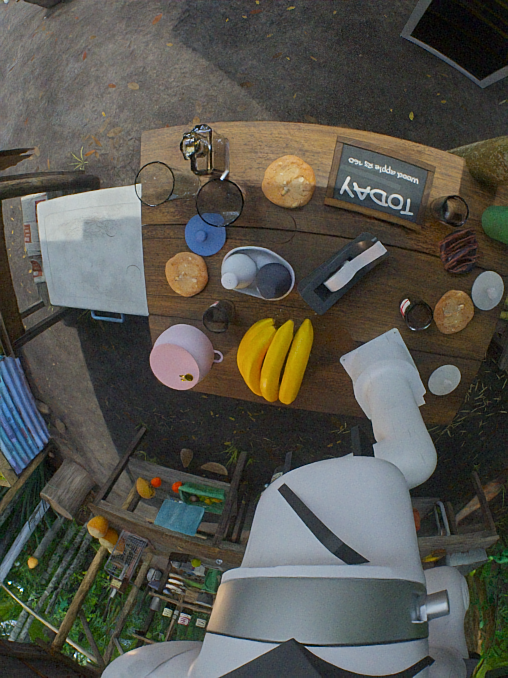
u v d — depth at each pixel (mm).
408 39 640
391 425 358
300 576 59
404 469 301
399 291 466
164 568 4953
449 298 442
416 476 295
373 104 901
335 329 525
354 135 354
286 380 495
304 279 464
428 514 2228
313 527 72
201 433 2089
